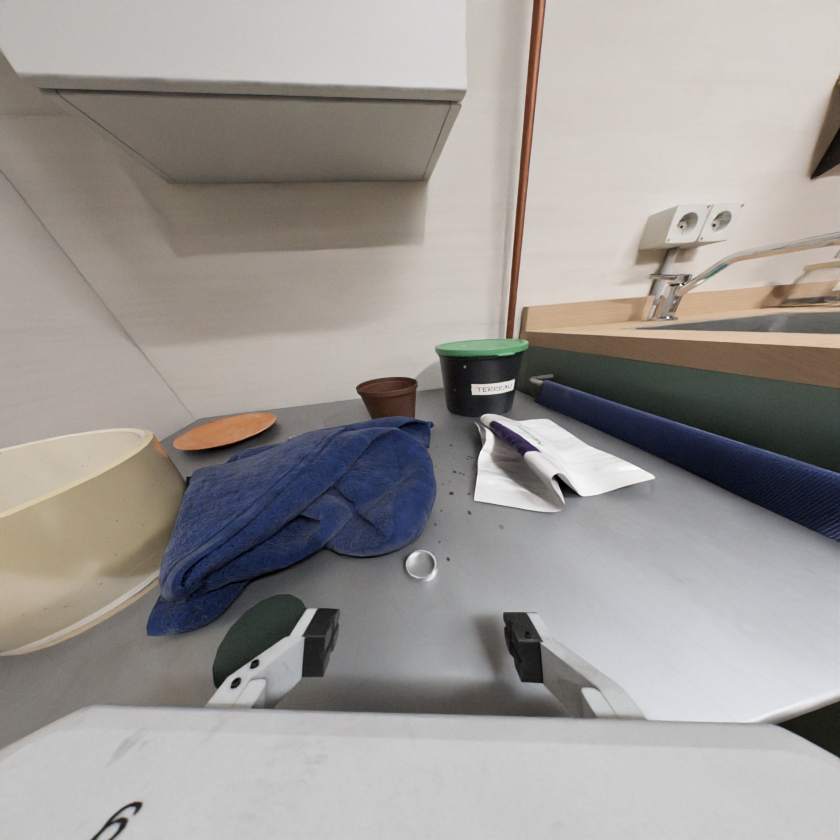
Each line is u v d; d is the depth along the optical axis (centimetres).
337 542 16.5
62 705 10.8
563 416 34.8
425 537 17.5
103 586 13.0
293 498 16.6
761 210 45.9
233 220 33.8
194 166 28.0
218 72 18.8
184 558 12.2
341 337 44.6
